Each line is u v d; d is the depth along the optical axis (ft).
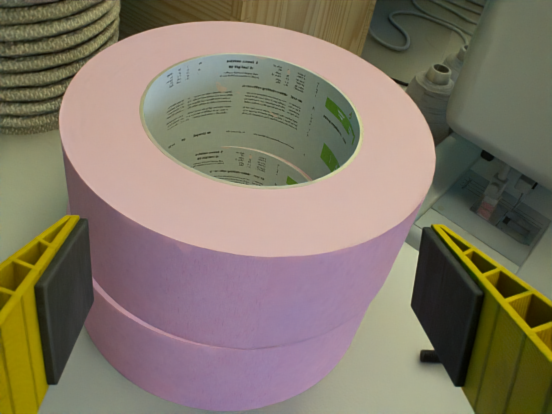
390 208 0.575
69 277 0.359
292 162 0.842
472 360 0.341
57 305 0.333
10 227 0.875
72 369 0.726
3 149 0.997
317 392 0.760
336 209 0.561
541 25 1.081
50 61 0.942
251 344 0.608
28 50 0.904
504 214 1.553
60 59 0.951
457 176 1.654
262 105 0.799
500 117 1.235
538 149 1.208
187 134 0.800
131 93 0.645
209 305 0.558
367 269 0.586
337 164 0.751
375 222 0.557
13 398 0.276
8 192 0.926
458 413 0.766
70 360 0.735
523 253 1.464
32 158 0.992
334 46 0.796
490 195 1.514
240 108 0.804
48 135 1.042
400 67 2.690
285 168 0.850
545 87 1.134
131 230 0.521
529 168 1.250
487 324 0.323
